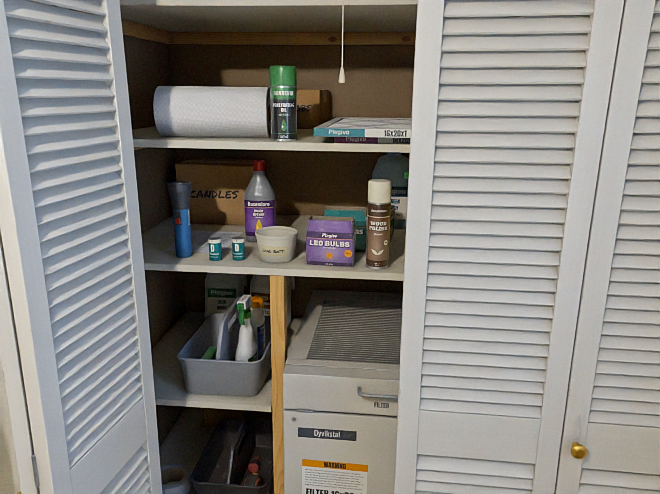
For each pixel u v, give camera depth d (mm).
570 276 1106
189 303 2186
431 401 1227
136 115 1709
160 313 1946
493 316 1163
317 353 1494
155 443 1339
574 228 1080
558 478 1231
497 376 1185
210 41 1890
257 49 1899
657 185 1055
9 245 871
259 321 1717
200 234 1755
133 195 1171
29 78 899
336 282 2097
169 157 1974
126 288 1181
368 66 1875
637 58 989
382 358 1484
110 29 1062
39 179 918
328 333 1631
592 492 1236
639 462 1200
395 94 1890
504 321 1158
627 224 1073
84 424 1065
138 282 1213
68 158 979
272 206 1651
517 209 1098
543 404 1187
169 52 1933
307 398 1401
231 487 1659
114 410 1160
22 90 867
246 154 2001
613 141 1030
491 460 1259
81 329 1045
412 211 1105
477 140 1063
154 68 1827
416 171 1083
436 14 1004
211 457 1854
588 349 1143
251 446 1925
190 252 1522
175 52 1931
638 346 1136
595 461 1211
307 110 1766
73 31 986
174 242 1666
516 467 1250
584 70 1011
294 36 1857
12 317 911
